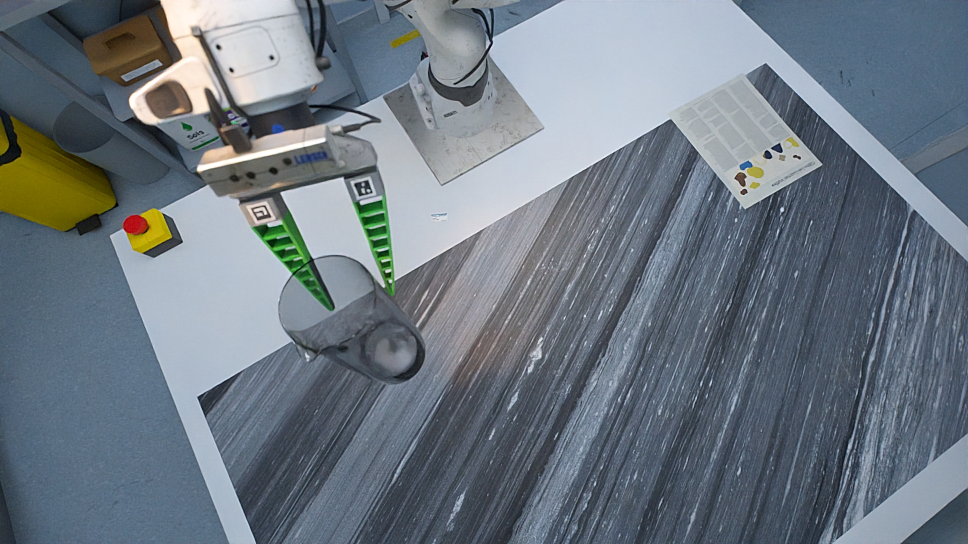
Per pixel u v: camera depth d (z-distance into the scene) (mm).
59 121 1654
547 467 730
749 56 968
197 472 1563
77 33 1507
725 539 694
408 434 749
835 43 2058
